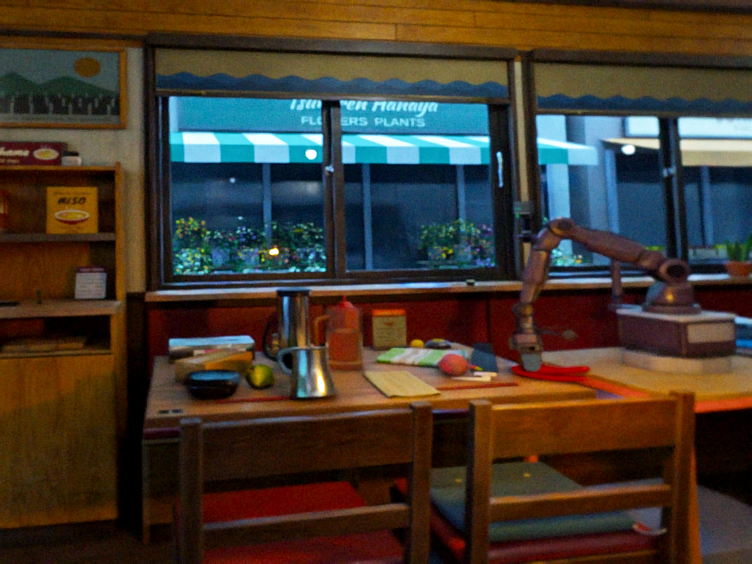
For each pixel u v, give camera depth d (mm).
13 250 2235
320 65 2475
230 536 939
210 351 1788
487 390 1397
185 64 2383
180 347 1775
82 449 1846
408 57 2541
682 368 1474
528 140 2624
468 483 1011
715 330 1489
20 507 1806
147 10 2396
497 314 2492
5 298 2219
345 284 2478
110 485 1852
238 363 1608
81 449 1845
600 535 1115
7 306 1973
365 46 2467
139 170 2350
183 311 2284
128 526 1945
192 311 2289
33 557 1759
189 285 2374
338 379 1536
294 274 2492
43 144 2260
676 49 2787
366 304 2404
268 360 1805
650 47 2765
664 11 2790
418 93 2537
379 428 973
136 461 2276
